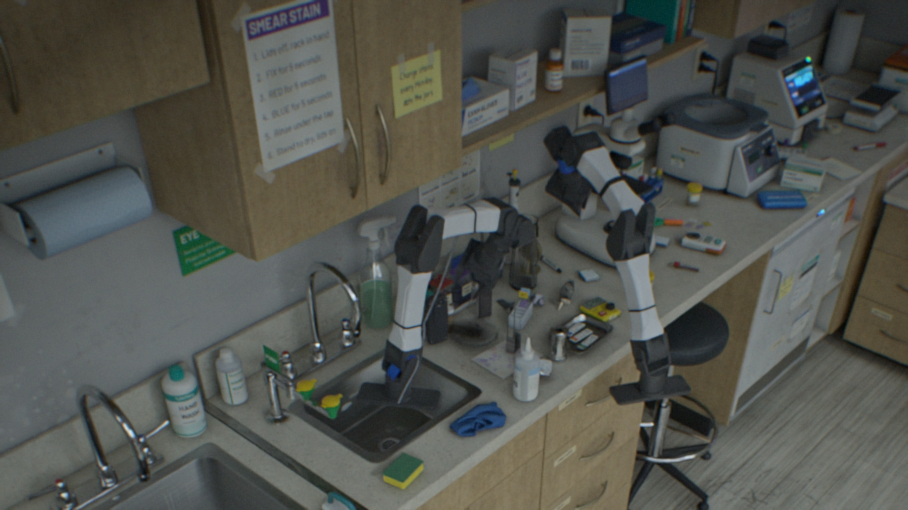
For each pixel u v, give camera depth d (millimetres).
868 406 3882
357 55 1807
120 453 2198
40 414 2033
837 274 3905
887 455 3662
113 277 2011
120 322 2076
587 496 2902
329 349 2492
